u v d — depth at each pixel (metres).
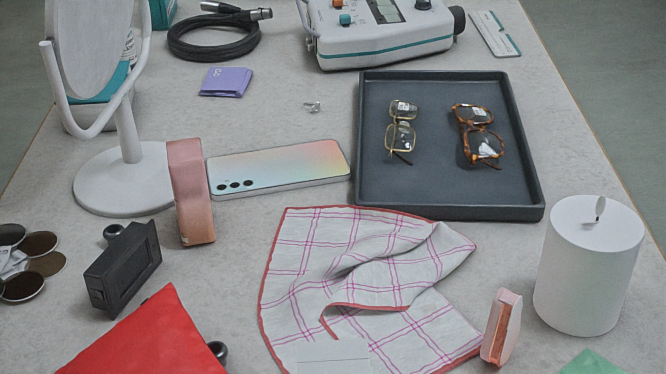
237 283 0.701
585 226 0.605
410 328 0.648
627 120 2.305
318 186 0.823
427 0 1.066
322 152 0.862
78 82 0.689
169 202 0.793
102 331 0.655
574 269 0.601
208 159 0.855
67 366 0.614
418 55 1.058
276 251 0.734
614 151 2.169
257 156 0.858
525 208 0.753
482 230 0.757
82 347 0.641
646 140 2.212
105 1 0.717
